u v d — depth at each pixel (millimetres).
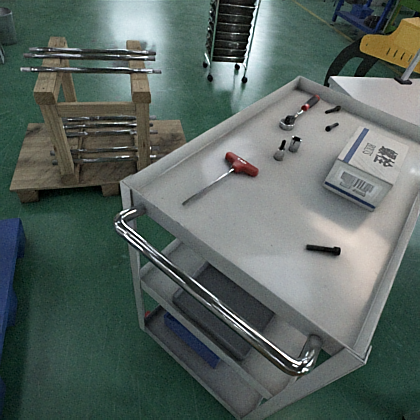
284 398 594
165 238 1536
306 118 868
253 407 945
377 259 544
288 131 806
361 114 916
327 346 413
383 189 585
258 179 655
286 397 585
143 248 454
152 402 1050
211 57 2663
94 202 1643
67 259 1389
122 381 1083
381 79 1364
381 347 1281
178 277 428
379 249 561
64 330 1177
